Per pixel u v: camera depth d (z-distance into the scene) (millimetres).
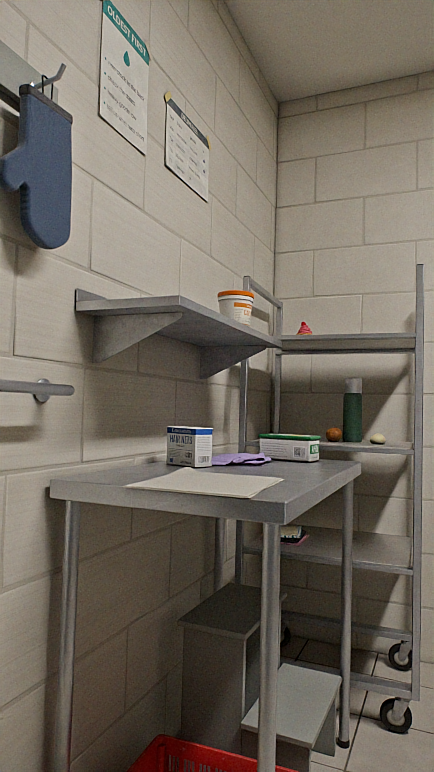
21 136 948
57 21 1111
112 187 1297
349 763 1532
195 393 1737
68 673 1067
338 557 1791
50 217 1001
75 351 1172
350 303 2366
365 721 1743
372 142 2368
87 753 1225
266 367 2424
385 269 2316
